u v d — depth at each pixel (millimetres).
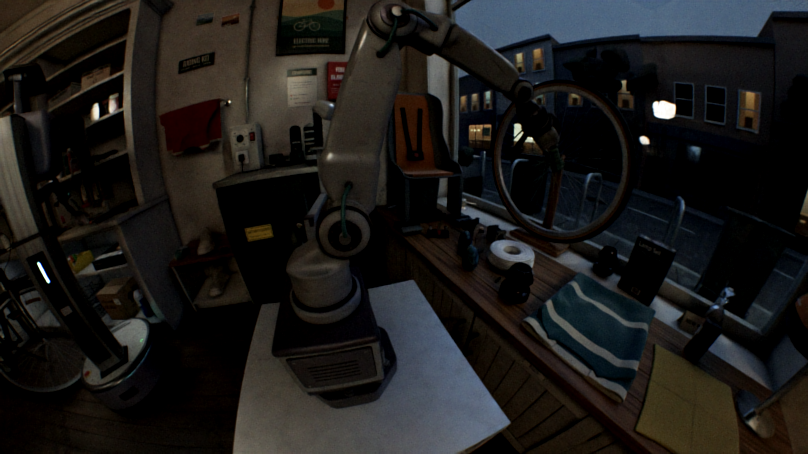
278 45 982
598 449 160
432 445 238
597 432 171
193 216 1097
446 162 1143
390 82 229
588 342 320
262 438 209
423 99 1102
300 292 275
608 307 384
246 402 270
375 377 313
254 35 885
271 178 891
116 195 677
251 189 867
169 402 374
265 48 963
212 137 961
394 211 1248
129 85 421
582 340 331
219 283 1109
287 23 940
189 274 999
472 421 275
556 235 728
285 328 267
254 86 1038
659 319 289
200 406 442
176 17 512
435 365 411
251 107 1082
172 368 540
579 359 293
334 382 282
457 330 652
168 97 742
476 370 578
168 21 490
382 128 248
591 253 655
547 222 819
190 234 1114
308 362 248
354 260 1609
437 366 408
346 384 298
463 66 261
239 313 1061
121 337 365
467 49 239
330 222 255
